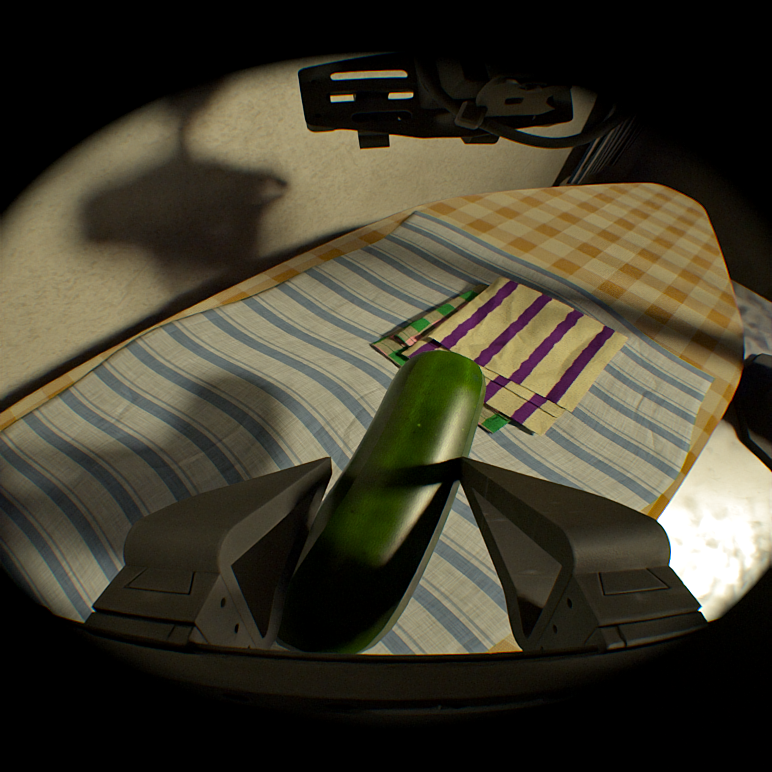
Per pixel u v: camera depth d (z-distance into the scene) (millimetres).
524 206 400
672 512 288
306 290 303
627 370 281
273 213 402
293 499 102
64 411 232
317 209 442
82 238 278
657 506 225
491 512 113
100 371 250
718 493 298
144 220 305
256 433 235
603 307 316
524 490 92
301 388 254
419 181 528
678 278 353
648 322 314
